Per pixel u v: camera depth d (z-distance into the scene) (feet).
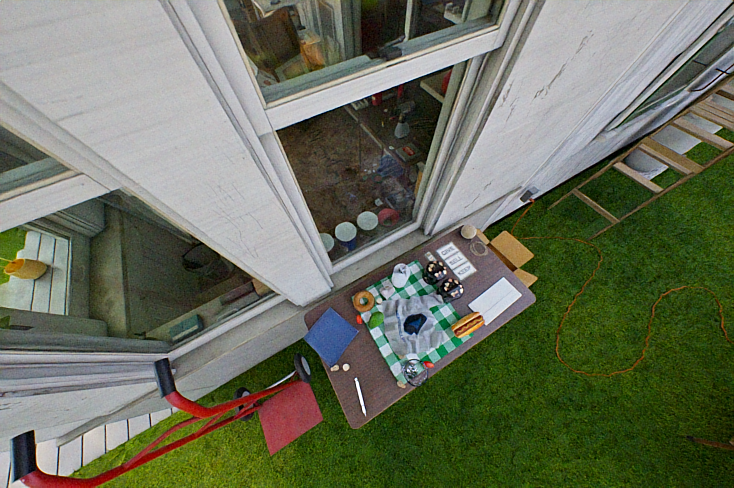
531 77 1.894
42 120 0.775
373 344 3.153
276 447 4.530
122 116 0.826
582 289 5.783
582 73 2.271
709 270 5.899
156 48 0.742
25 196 0.955
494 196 4.128
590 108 3.254
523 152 3.145
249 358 4.497
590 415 4.590
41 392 1.895
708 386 4.771
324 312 3.380
